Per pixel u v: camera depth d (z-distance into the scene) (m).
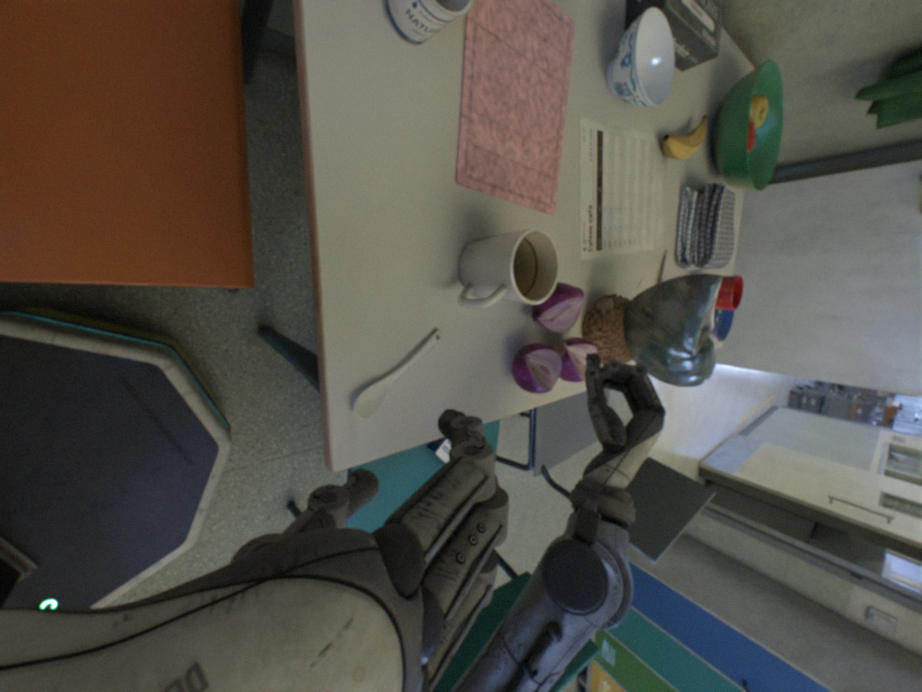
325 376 0.342
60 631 0.060
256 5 0.608
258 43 0.708
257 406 0.976
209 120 0.485
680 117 0.698
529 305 0.506
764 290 1.757
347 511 0.164
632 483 1.063
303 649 0.068
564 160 0.506
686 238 0.749
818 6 0.727
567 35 0.468
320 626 0.070
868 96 0.874
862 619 1.666
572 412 1.148
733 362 1.917
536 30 0.434
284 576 0.073
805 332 1.666
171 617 0.064
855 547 2.925
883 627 1.601
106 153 0.429
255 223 0.910
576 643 0.260
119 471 0.623
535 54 0.439
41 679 0.054
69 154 0.412
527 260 0.419
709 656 1.762
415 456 0.784
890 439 4.159
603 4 0.509
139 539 0.654
